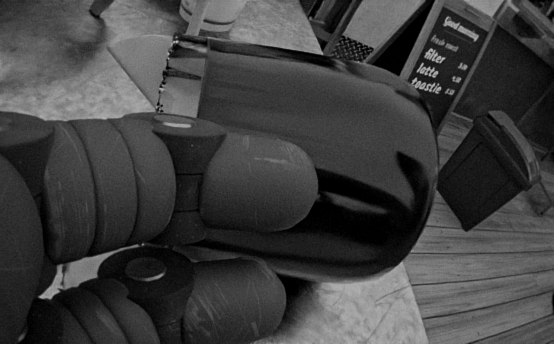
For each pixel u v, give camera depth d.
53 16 0.218
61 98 0.179
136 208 0.054
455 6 1.344
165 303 0.062
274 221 0.072
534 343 1.448
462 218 1.792
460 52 1.529
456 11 1.363
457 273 1.548
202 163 0.065
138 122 0.060
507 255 1.817
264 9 0.348
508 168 1.519
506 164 1.525
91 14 0.236
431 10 1.330
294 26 0.349
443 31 1.412
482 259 1.693
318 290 0.171
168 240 0.065
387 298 0.184
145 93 0.133
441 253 1.598
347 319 0.167
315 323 0.159
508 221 2.053
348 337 0.160
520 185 1.490
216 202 0.066
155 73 0.132
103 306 0.056
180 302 0.065
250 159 0.068
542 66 2.398
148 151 0.056
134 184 0.053
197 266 0.074
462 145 1.720
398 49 1.625
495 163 1.600
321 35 1.955
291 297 0.163
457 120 2.645
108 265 0.068
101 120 0.055
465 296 1.472
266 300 0.072
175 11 0.281
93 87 0.193
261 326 0.071
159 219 0.059
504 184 1.573
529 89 2.576
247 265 0.076
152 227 0.058
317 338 0.154
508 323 1.470
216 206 0.067
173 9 0.282
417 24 1.488
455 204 1.817
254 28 0.313
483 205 1.668
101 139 0.051
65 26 0.216
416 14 1.421
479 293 1.522
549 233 2.257
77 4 0.237
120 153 0.052
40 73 0.182
